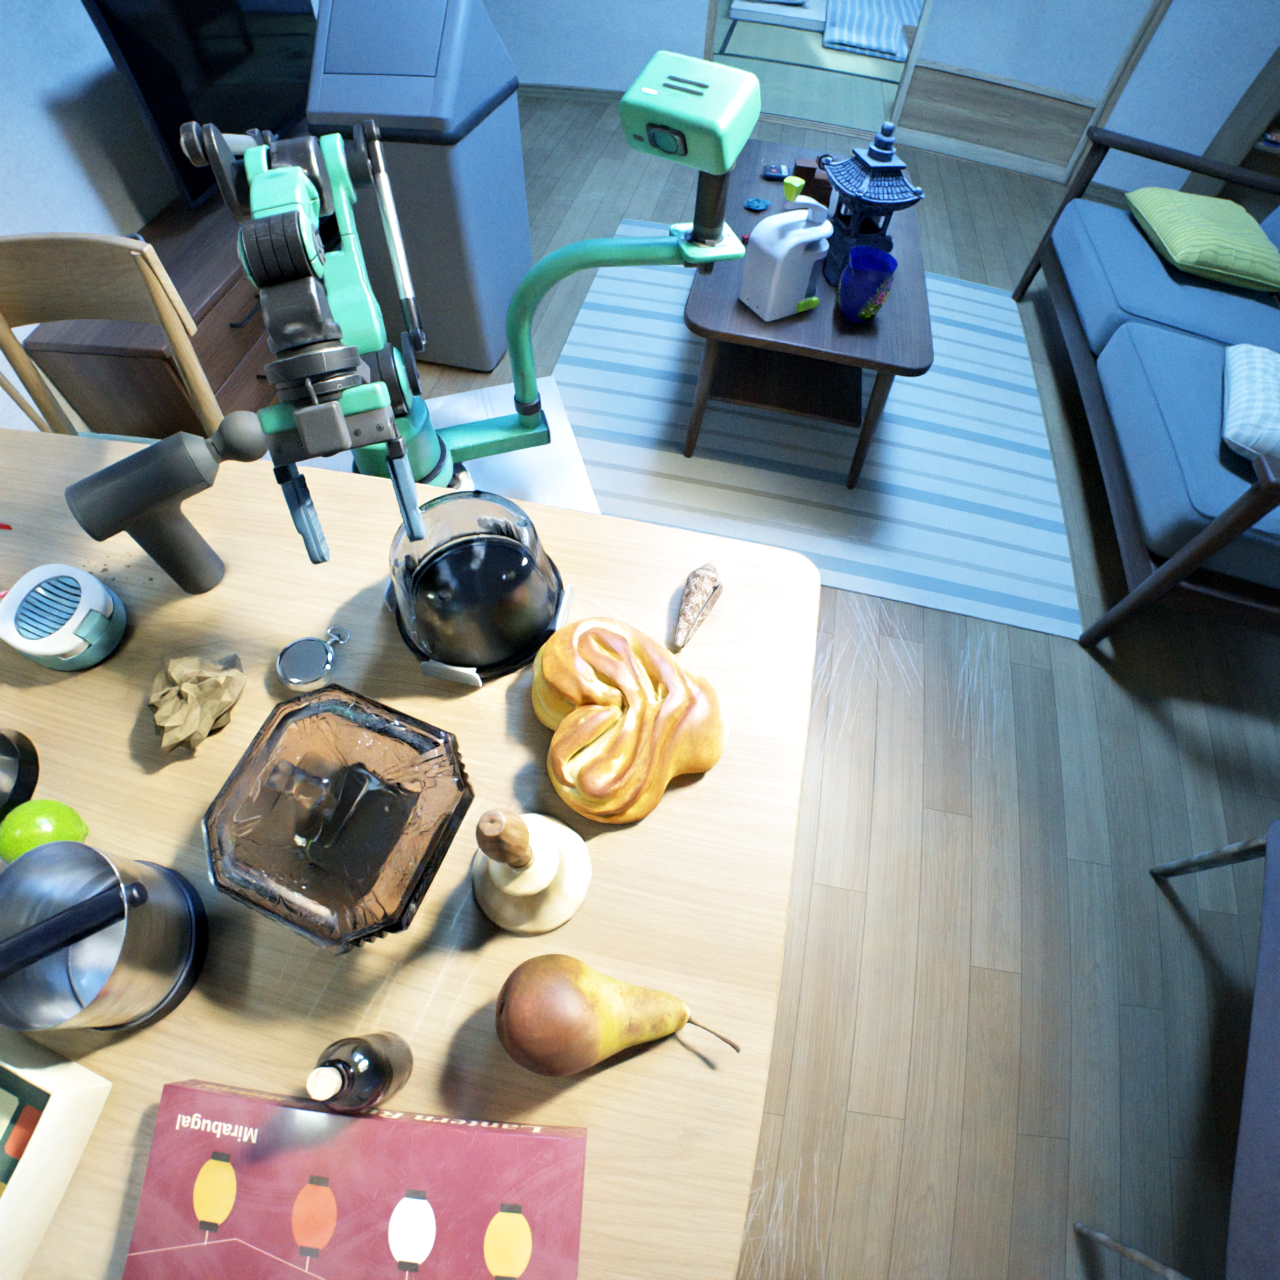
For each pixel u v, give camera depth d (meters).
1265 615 1.134
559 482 0.817
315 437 0.360
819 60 3.089
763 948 0.418
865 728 1.261
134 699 0.485
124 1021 0.353
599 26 2.363
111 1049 0.369
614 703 0.448
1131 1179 0.892
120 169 1.247
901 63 3.172
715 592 0.516
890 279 1.126
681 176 2.289
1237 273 1.354
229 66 1.223
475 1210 0.318
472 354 1.645
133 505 0.429
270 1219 0.308
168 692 0.444
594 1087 0.377
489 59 1.174
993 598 1.410
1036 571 1.451
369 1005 0.394
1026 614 1.393
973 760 1.235
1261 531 1.036
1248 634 1.402
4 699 0.480
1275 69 1.878
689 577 0.526
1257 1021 0.735
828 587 1.413
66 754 0.461
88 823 0.437
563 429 0.862
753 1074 0.383
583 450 1.572
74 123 1.113
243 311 1.298
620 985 0.376
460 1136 0.335
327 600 0.532
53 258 0.740
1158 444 1.153
